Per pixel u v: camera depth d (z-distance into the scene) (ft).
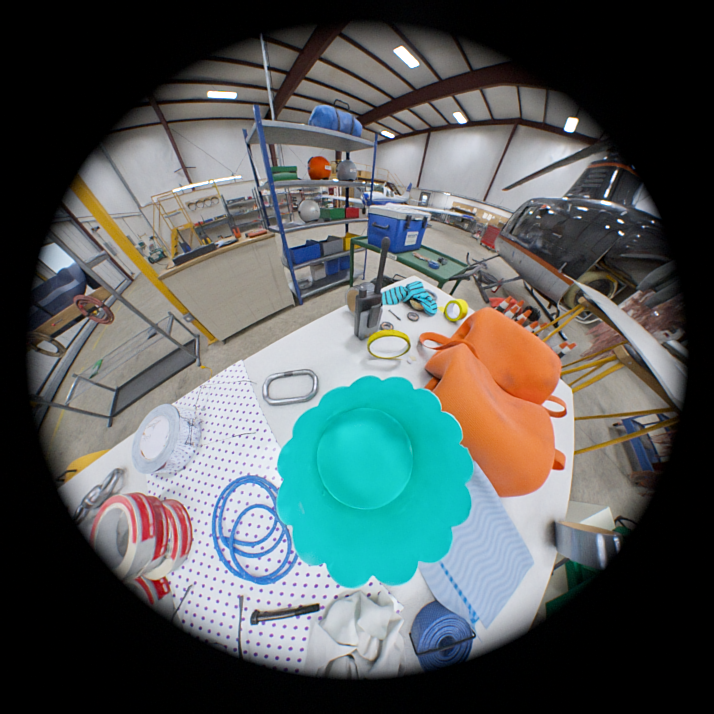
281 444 0.693
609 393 3.705
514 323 0.892
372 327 1.027
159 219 7.433
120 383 3.136
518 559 0.307
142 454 0.407
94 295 1.277
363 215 25.472
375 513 0.485
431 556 0.218
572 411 0.776
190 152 12.346
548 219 4.014
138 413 2.730
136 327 5.013
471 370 0.652
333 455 0.663
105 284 1.369
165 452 0.444
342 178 3.759
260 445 0.673
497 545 0.371
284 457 0.369
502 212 21.694
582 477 2.050
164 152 9.844
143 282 8.851
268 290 4.590
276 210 3.076
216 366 4.081
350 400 0.669
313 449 0.613
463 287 8.099
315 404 0.843
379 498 0.553
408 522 0.373
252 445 0.667
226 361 4.225
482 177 20.458
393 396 0.638
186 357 4.159
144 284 8.507
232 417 0.741
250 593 0.258
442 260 3.227
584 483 1.938
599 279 2.674
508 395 0.808
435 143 21.445
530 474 0.393
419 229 3.239
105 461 0.386
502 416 0.528
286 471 0.365
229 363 4.190
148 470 0.374
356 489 0.574
